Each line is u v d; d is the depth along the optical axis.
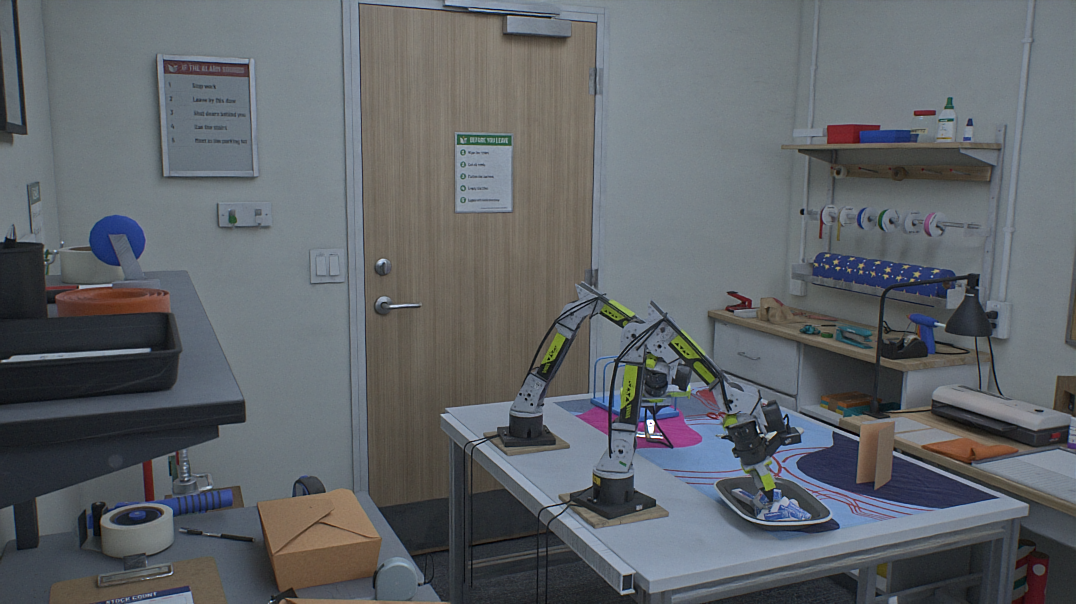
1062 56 2.746
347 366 3.247
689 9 3.582
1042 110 2.817
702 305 3.834
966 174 3.033
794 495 2.040
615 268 3.633
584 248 3.550
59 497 2.339
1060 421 2.487
